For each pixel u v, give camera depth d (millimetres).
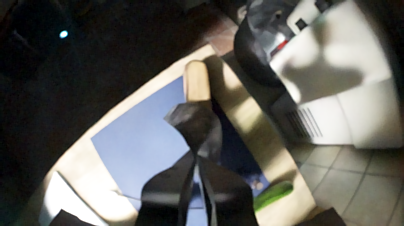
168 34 1325
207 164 107
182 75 375
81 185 296
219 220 56
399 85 165
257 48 605
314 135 637
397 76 169
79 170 302
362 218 186
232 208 62
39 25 604
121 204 309
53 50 1000
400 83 176
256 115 392
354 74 182
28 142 913
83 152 312
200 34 1370
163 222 53
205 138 164
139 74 1235
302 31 247
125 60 1233
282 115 803
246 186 67
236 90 393
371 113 272
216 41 1382
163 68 1272
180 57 1308
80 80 1140
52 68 1090
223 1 1329
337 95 386
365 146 332
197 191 341
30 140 926
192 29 1367
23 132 906
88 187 300
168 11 1364
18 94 931
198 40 1357
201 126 188
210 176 83
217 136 311
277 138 393
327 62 229
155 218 55
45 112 1022
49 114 1031
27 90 981
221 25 1420
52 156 980
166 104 360
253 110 393
